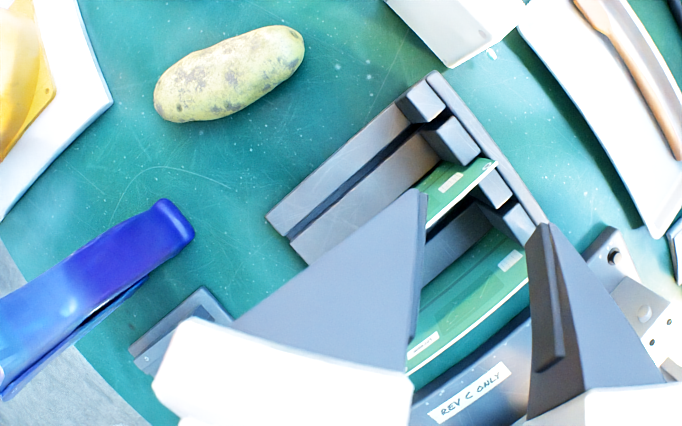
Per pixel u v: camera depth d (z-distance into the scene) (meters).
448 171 0.203
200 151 0.249
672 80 0.211
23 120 0.232
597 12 0.212
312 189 0.230
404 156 0.226
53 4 0.225
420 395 0.261
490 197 0.180
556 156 0.242
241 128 0.247
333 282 0.053
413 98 0.174
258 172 0.250
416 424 0.258
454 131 0.176
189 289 0.264
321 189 0.230
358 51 0.237
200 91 0.210
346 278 0.054
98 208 0.258
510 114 0.239
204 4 0.235
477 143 0.175
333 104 0.243
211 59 0.209
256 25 0.237
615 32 0.223
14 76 0.200
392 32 0.235
